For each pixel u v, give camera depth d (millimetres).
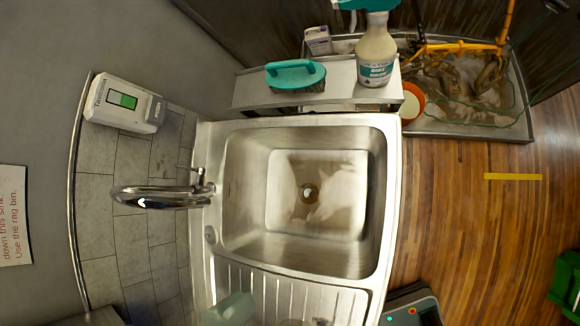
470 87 1007
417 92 986
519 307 630
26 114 120
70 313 149
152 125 352
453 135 1002
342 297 423
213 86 637
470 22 819
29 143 132
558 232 589
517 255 753
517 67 795
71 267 189
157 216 435
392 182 415
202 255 575
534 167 775
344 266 491
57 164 191
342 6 202
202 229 587
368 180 697
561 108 643
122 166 340
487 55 945
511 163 872
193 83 544
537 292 578
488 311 759
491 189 926
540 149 756
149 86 394
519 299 652
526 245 730
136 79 353
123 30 281
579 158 533
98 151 279
